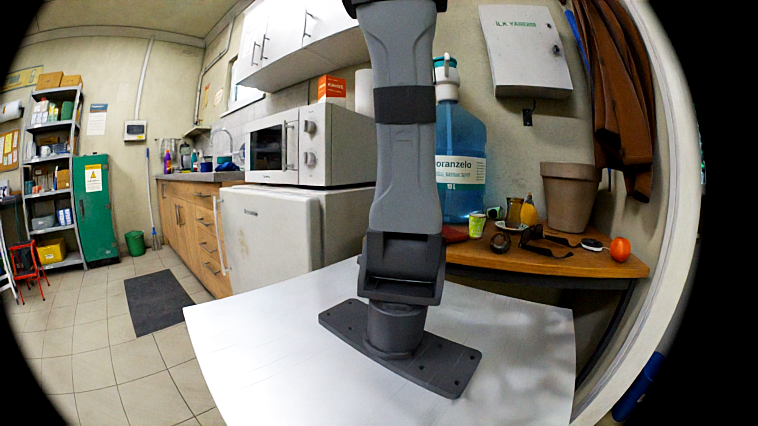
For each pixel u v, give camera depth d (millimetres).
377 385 159
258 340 216
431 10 121
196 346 182
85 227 1117
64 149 938
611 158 281
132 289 1143
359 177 805
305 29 794
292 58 965
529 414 76
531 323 199
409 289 208
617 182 324
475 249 426
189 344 835
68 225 943
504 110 701
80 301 687
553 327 173
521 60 527
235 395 131
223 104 1962
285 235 605
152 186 2092
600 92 238
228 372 158
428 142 159
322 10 775
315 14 799
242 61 1162
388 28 136
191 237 1297
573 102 506
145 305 1024
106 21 881
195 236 1229
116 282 1149
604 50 164
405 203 178
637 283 155
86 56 911
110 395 256
